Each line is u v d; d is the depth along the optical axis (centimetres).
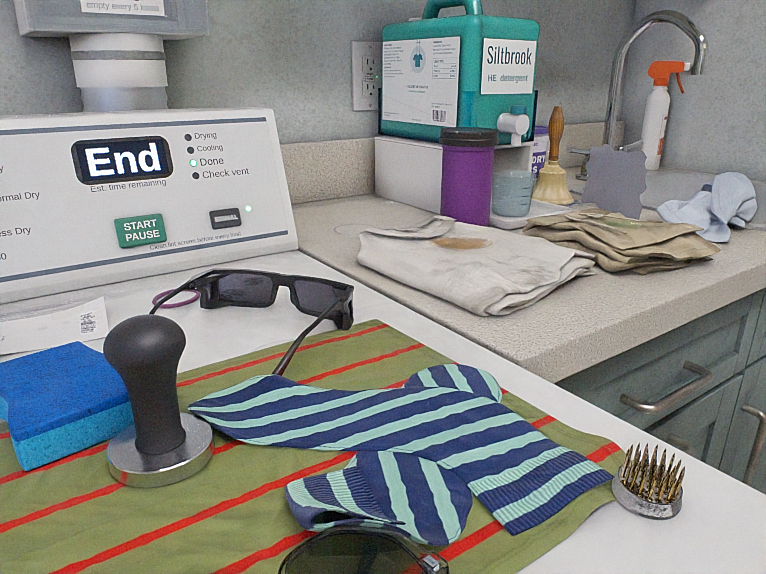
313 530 25.3
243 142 67.6
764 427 82.0
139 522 27.9
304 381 40.9
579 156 137.0
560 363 48.0
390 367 43.1
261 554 26.1
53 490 30.0
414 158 92.1
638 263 62.7
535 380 41.4
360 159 101.5
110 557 25.9
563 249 62.6
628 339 53.6
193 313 52.8
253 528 27.7
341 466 32.2
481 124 84.3
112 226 59.7
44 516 28.2
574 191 106.3
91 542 26.6
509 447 33.4
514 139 84.8
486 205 78.0
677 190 128.8
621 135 144.4
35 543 26.5
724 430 82.6
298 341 41.2
